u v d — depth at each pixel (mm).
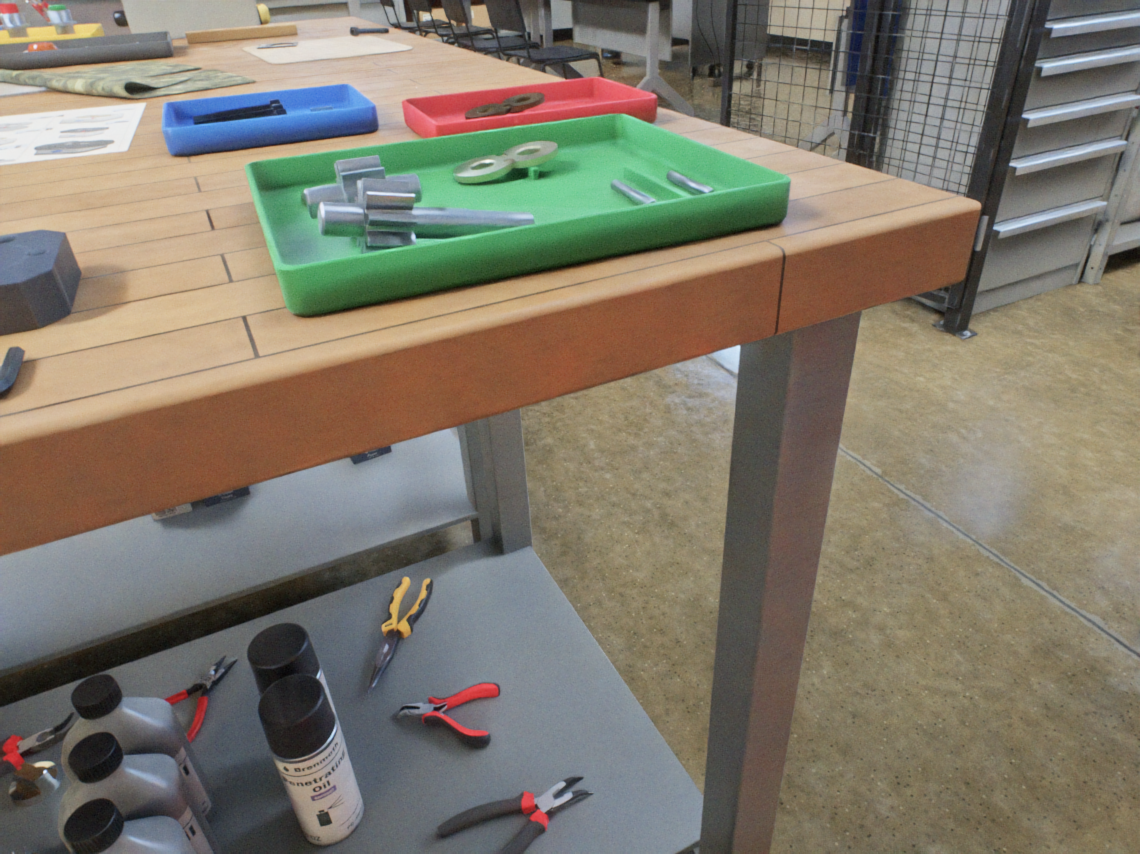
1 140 624
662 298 338
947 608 1367
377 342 292
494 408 325
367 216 322
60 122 680
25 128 663
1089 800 1066
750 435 505
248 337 300
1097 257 2460
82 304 334
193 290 342
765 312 370
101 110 722
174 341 299
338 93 680
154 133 629
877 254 386
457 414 319
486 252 328
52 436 253
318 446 297
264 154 554
